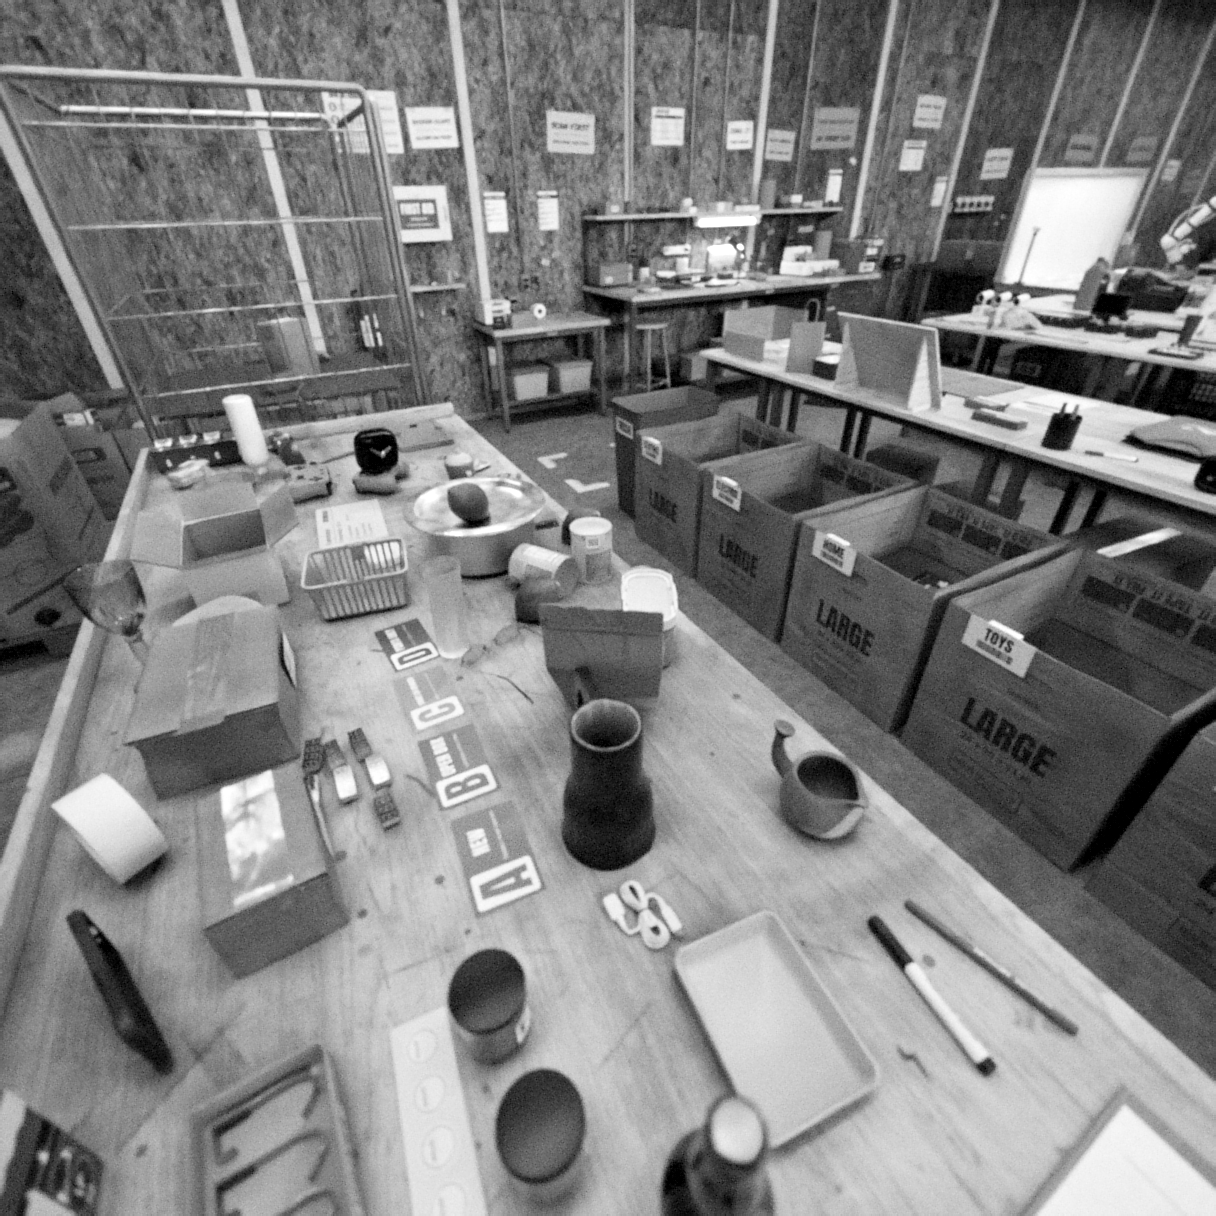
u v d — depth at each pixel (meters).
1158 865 1.349
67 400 3.153
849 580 1.931
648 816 0.641
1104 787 1.406
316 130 1.592
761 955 0.570
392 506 1.443
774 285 4.665
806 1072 0.493
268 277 3.875
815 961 0.567
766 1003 0.536
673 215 4.573
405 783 0.751
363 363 2.303
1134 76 6.411
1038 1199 0.428
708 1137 0.286
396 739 0.814
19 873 0.620
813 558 2.049
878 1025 0.523
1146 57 6.386
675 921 0.594
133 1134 0.471
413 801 0.729
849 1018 0.528
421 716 0.848
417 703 0.870
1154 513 3.257
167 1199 0.440
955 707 1.708
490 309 4.281
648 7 4.119
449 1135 0.465
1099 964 1.370
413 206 3.936
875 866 0.646
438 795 0.734
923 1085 0.487
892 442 4.266
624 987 0.552
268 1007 0.544
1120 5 5.911
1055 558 1.912
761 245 5.373
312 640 1.003
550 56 3.998
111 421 3.318
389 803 0.708
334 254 3.976
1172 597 1.696
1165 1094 0.479
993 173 6.187
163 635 0.855
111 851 0.598
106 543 2.769
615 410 3.122
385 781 0.738
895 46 5.058
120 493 3.174
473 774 0.760
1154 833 1.337
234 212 3.649
